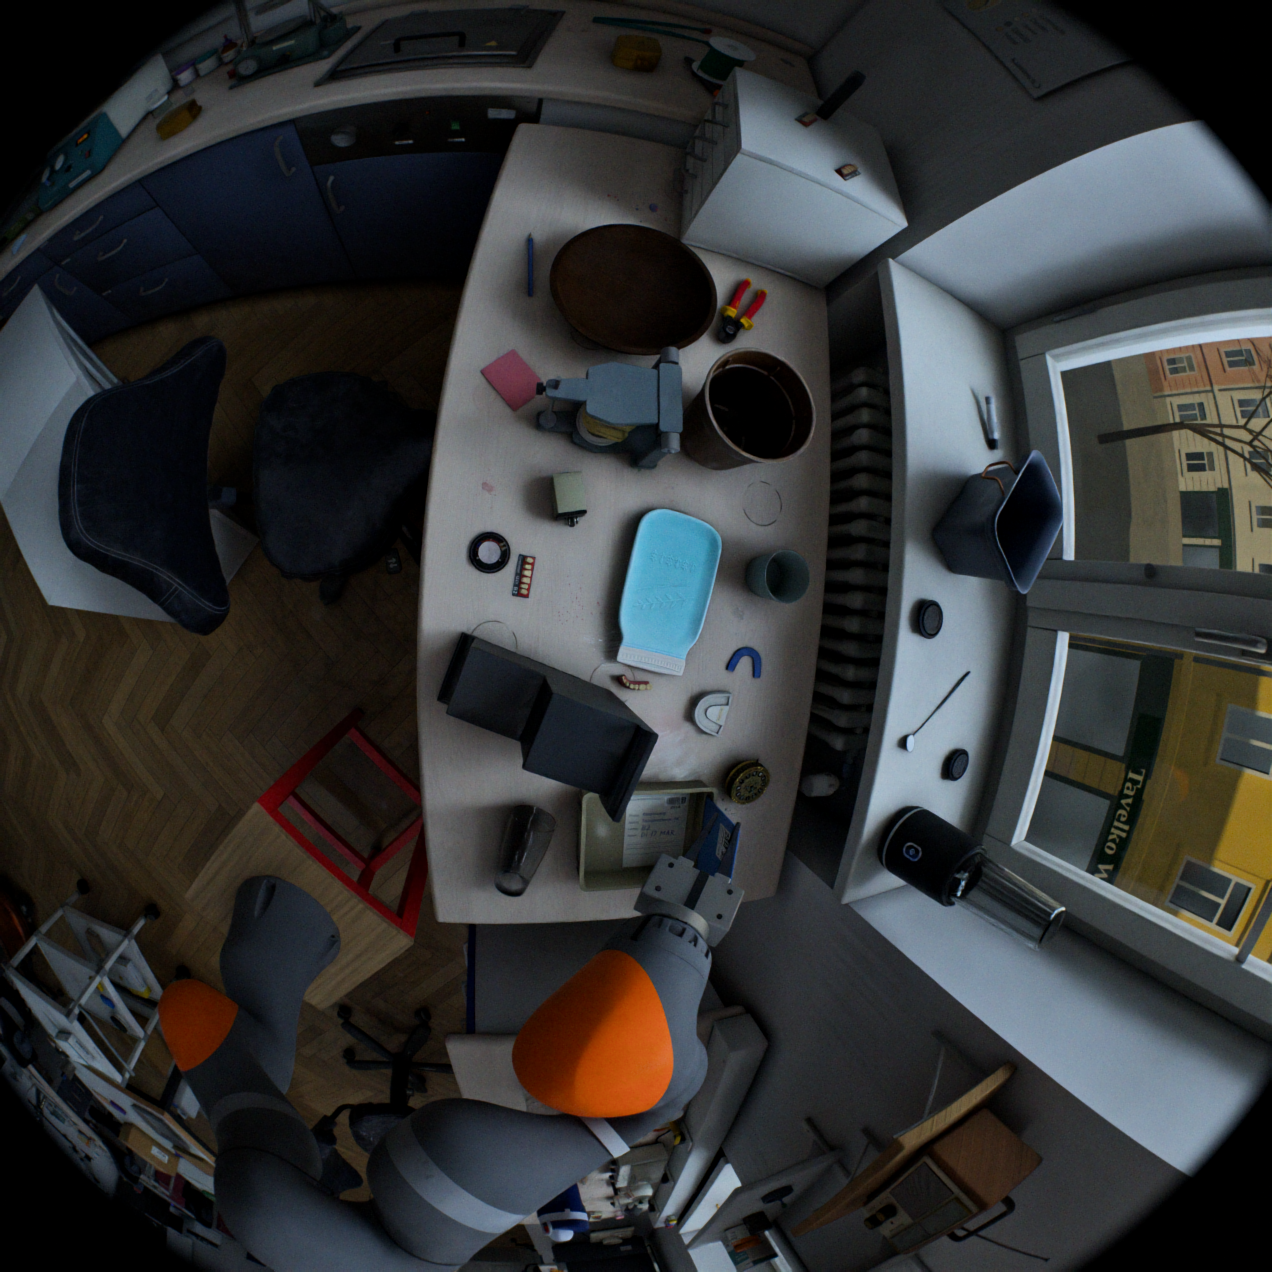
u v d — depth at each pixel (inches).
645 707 28.93
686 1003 12.77
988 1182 5.93
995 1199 4.78
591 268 23.44
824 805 42.60
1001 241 16.12
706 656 29.53
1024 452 26.15
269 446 27.74
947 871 20.94
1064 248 13.59
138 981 33.26
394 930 29.09
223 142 11.46
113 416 13.73
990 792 29.00
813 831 37.71
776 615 30.44
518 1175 7.39
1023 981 16.25
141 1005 35.91
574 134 21.92
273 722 49.96
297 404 28.59
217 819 48.28
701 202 21.22
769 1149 26.63
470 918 27.73
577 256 22.33
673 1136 36.36
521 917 28.64
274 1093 10.44
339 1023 55.84
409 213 31.45
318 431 29.76
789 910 33.23
